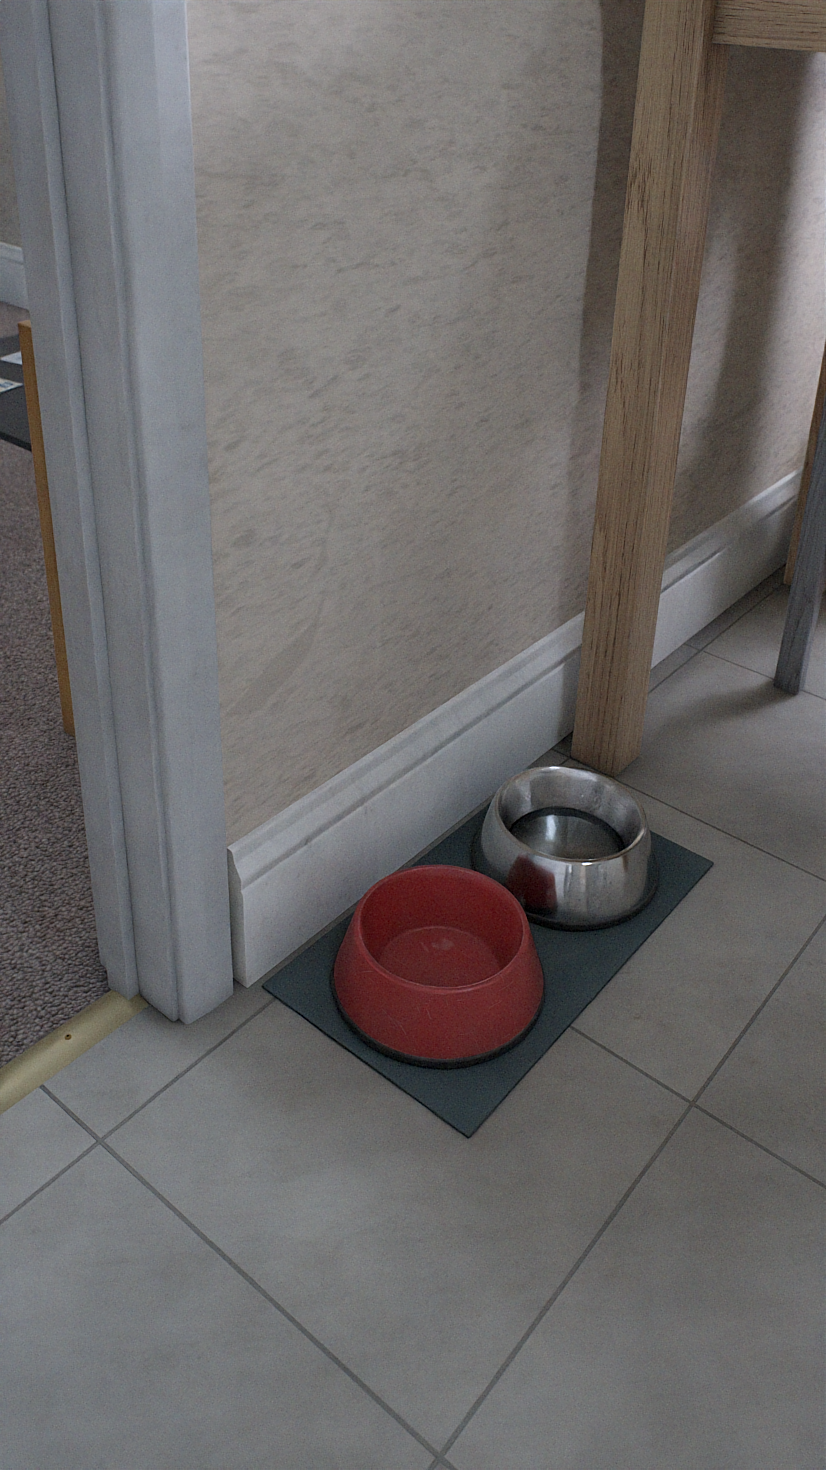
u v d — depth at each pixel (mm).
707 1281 799
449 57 902
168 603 816
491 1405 723
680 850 1193
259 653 924
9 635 1507
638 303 1103
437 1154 876
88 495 803
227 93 746
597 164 1108
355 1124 895
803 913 1125
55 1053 933
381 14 832
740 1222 839
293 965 1030
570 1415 720
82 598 834
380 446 971
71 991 995
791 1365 753
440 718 1154
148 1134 878
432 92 898
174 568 809
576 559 1303
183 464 787
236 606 888
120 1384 723
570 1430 713
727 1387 739
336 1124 894
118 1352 740
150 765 869
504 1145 885
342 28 807
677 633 1551
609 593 1227
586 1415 721
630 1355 754
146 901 936
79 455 788
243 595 891
